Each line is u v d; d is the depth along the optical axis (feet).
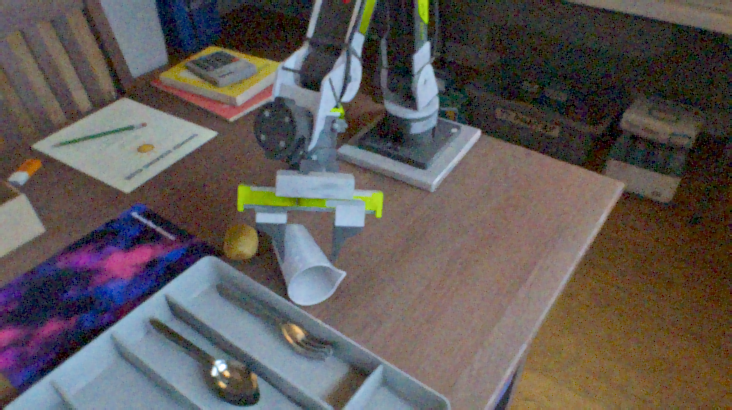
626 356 4.984
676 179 6.305
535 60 8.812
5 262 2.619
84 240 2.724
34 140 3.442
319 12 2.165
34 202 2.965
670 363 4.919
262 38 10.624
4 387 2.101
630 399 4.659
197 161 3.230
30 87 3.918
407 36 2.632
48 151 3.334
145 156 3.272
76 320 2.340
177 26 9.799
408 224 2.768
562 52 8.469
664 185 6.403
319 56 2.135
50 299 2.434
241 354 2.080
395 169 3.034
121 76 4.407
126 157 3.268
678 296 5.508
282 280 2.494
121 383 2.087
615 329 5.215
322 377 2.090
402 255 2.601
